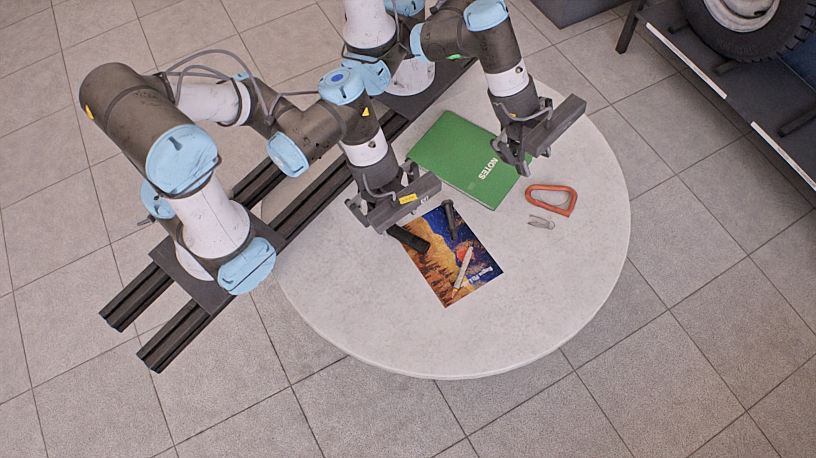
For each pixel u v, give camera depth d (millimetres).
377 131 786
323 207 1015
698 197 1625
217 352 1420
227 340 1436
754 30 1475
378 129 788
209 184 596
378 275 957
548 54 1926
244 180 1012
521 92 810
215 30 2027
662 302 1463
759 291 1470
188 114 646
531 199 1011
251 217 965
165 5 2114
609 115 1785
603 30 1986
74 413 1340
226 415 1340
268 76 1899
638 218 1593
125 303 895
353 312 924
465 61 1154
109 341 1437
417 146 1076
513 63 786
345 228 1003
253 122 735
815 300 1450
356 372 1390
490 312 919
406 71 1053
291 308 1478
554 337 895
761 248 1535
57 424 1326
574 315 913
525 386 1364
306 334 1442
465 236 990
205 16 2070
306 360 1407
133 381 1383
